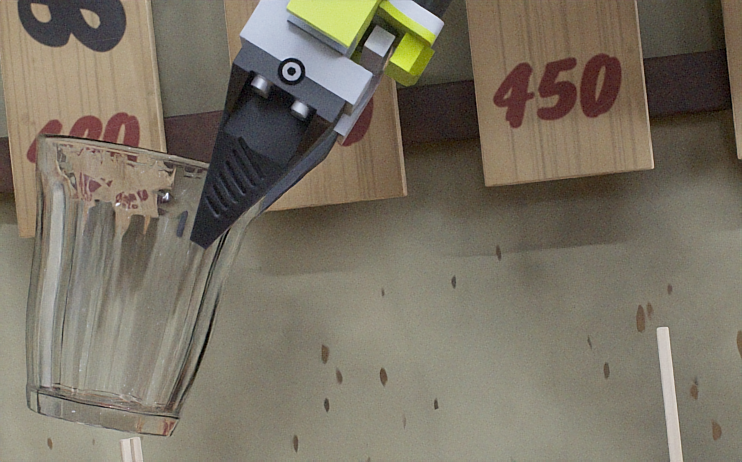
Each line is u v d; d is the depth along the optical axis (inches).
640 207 30.72
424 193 31.44
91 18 31.22
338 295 31.82
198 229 22.63
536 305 31.15
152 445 32.63
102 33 31.19
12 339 33.06
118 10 31.12
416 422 31.66
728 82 29.68
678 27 30.45
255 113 22.28
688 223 30.58
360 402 31.84
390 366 31.70
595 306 30.95
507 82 29.82
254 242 32.08
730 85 29.12
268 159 22.28
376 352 31.74
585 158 29.59
